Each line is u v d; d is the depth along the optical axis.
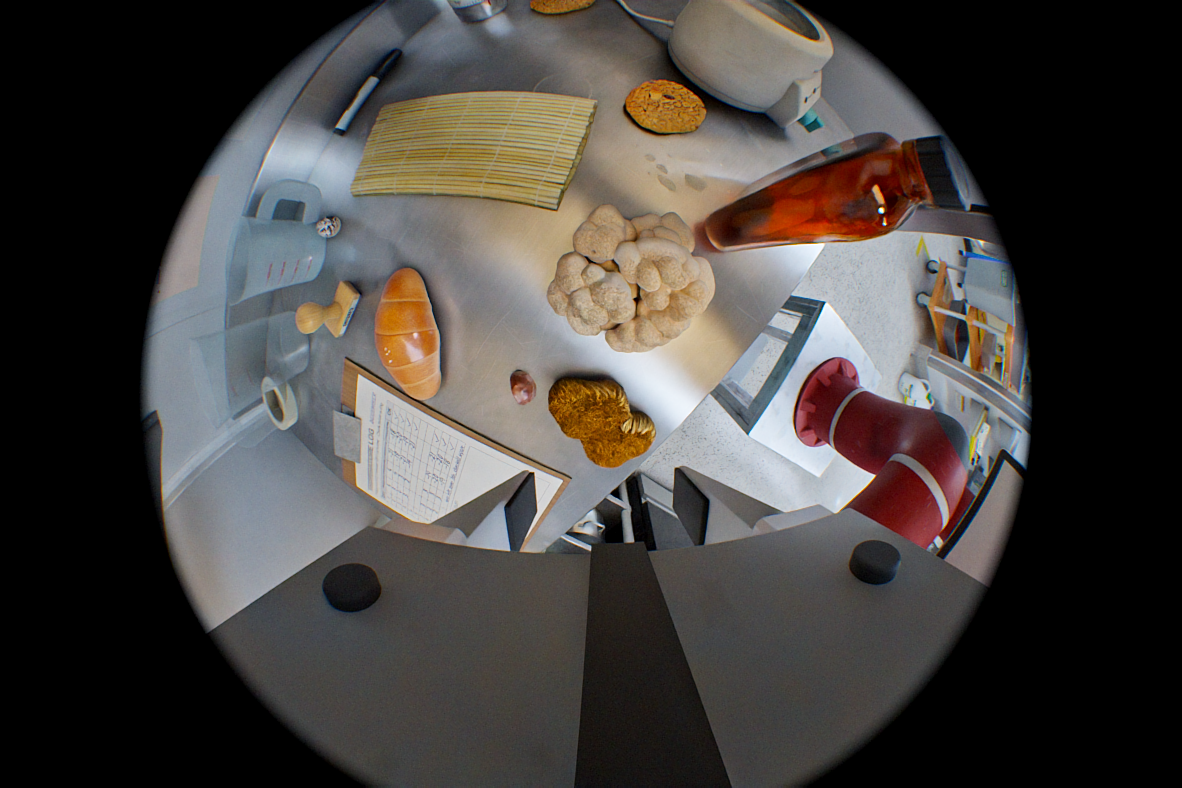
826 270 0.957
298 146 0.106
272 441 0.302
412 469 0.316
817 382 0.433
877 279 0.921
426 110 0.147
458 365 0.264
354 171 0.172
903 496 0.154
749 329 0.243
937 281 0.673
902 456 0.183
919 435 0.172
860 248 0.873
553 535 0.356
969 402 0.553
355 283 0.227
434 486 0.325
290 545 0.227
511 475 0.311
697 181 0.190
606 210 0.172
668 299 0.192
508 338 0.253
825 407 0.407
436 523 0.053
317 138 0.123
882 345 1.070
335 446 0.293
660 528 1.053
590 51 0.129
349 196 0.184
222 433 0.191
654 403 0.276
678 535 1.093
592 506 0.332
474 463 0.306
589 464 0.306
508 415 0.285
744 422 0.516
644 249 0.175
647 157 0.184
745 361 0.912
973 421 0.479
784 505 1.538
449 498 0.332
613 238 0.178
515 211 0.207
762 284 0.224
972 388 0.494
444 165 0.178
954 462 0.107
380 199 0.192
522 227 0.213
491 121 0.162
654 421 0.284
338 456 0.324
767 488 1.469
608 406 0.244
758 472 1.416
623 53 0.129
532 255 0.223
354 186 0.170
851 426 0.338
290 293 0.223
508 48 0.123
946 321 0.726
